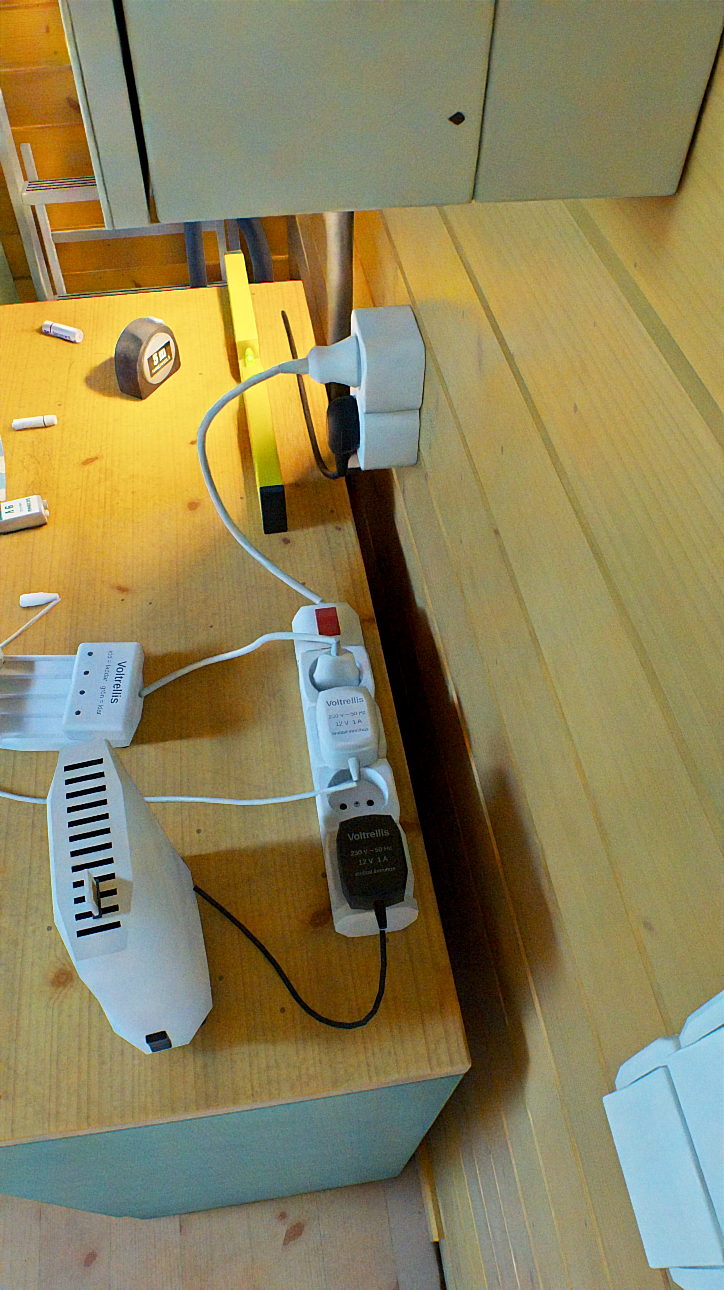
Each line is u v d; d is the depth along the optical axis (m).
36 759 0.634
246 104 0.205
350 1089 0.508
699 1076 0.205
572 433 0.347
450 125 0.217
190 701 0.668
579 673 0.373
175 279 1.741
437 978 0.543
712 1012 0.205
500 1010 0.603
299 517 0.792
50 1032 0.518
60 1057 0.510
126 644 0.656
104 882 0.397
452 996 0.536
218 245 1.657
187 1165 0.696
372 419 0.636
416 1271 1.097
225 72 0.199
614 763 0.345
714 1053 0.199
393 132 0.216
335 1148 0.755
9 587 0.736
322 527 0.785
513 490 0.436
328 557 0.762
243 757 0.638
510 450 0.433
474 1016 0.701
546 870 0.458
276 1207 1.140
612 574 0.324
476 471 0.509
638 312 0.279
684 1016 0.304
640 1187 0.250
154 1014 0.448
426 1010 0.530
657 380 0.270
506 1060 0.601
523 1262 0.615
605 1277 0.424
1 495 0.762
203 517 0.791
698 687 0.268
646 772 0.315
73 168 1.535
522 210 0.371
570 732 0.400
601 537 0.331
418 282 0.593
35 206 1.547
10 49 1.365
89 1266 1.092
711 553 0.251
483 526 0.501
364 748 0.569
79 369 0.928
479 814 0.598
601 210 0.294
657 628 0.292
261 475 0.750
